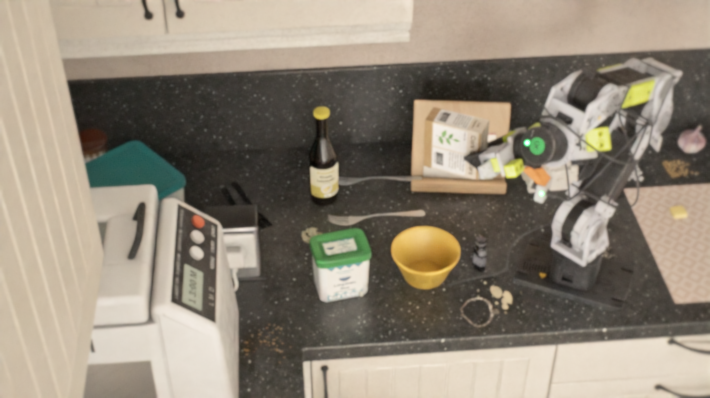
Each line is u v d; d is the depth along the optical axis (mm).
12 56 894
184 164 2258
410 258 2002
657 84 1752
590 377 1988
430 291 1949
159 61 2150
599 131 1674
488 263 2007
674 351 1958
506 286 1958
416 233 1992
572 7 2145
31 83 956
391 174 2224
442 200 2156
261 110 2232
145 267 1532
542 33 2180
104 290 1492
